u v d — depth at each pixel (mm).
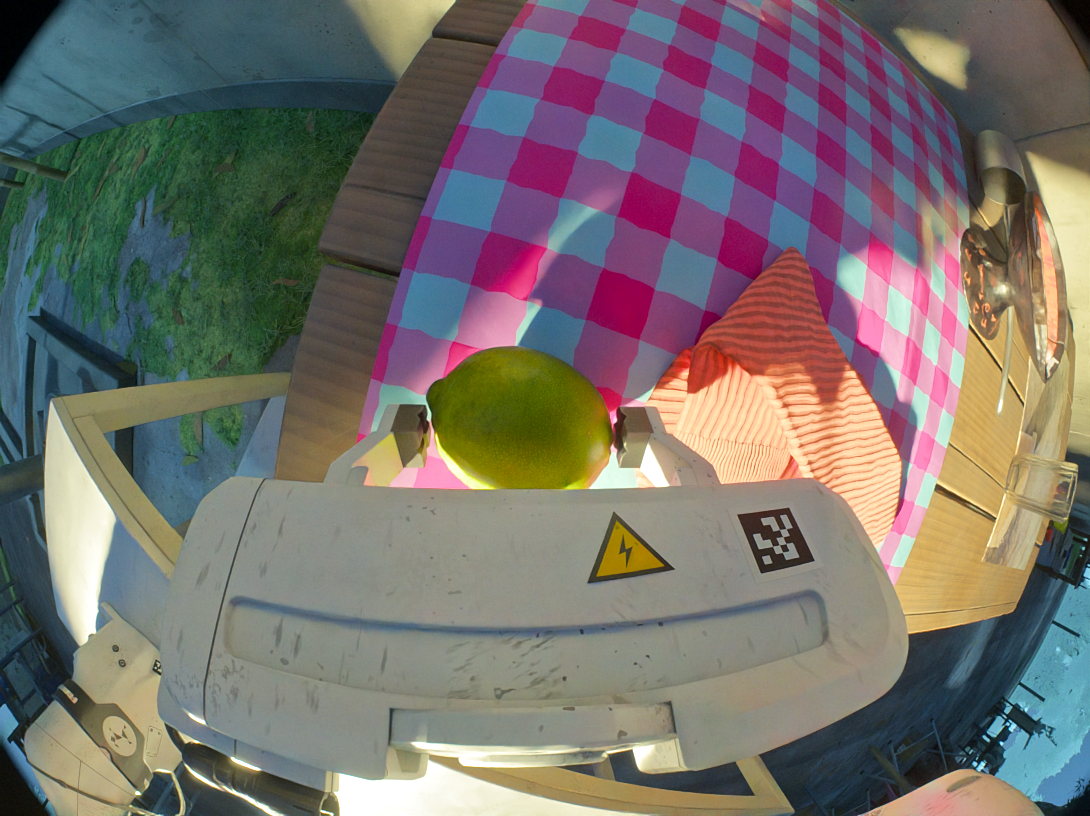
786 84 168
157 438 816
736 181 173
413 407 137
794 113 172
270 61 503
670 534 93
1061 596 3046
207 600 62
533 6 146
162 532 210
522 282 169
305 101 709
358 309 163
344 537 84
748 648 72
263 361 846
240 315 811
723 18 157
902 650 57
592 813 258
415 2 381
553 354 175
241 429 859
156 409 311
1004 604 312
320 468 170
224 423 849
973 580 264
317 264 834
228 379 482
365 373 168
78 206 575
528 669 68
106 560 172
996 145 148
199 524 77
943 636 1427
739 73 164
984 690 2140
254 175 764
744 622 77
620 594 80
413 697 59
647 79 159
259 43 422
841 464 191
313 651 63
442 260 164
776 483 109
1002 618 1710
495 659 69
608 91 159
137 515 194
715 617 79
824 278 186
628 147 165
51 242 549
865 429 190
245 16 313
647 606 78
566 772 294
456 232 163
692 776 1243
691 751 53
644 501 101
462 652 70
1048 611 2652
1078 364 374
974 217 202
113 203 648
